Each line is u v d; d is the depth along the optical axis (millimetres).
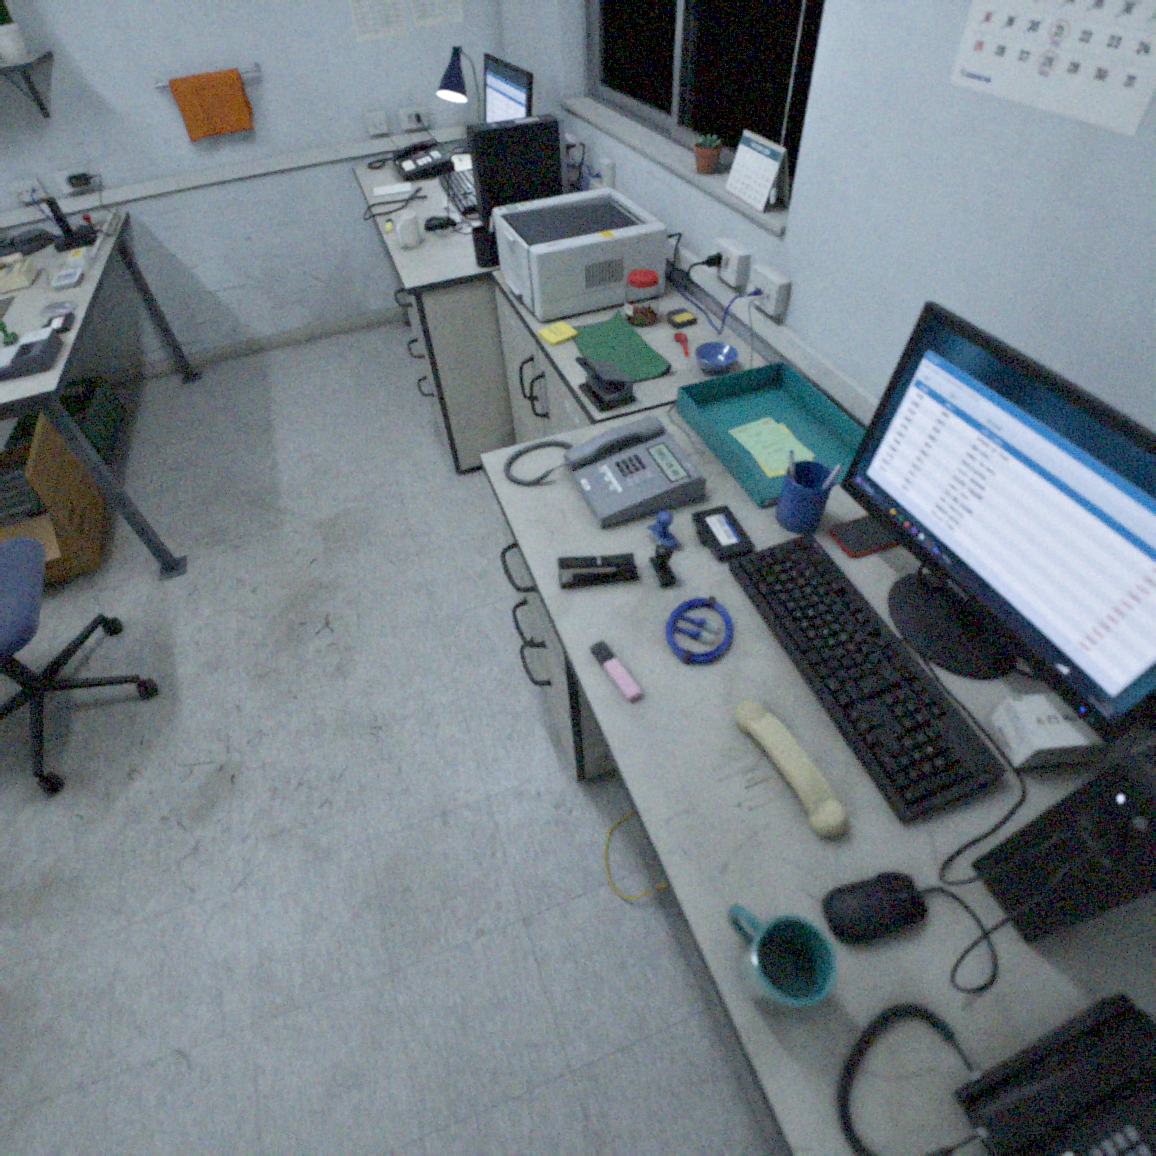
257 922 1376
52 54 2088
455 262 1909
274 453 2533
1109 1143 508
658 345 1520
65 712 1759
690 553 1061
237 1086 1174
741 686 888
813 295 1278
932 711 813
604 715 868
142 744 1683
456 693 1753
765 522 1102
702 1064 1175
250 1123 1134
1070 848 564
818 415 1279
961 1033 607
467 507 2261
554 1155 1093
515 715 1700
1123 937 652
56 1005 1270
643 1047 1199
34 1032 1236
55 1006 1268
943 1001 627
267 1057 1206
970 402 774
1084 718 723
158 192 2488
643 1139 1103
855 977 647
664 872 730
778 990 638
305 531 2217
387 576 2056
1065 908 587
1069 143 736
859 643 893
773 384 1377
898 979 643
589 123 2023
